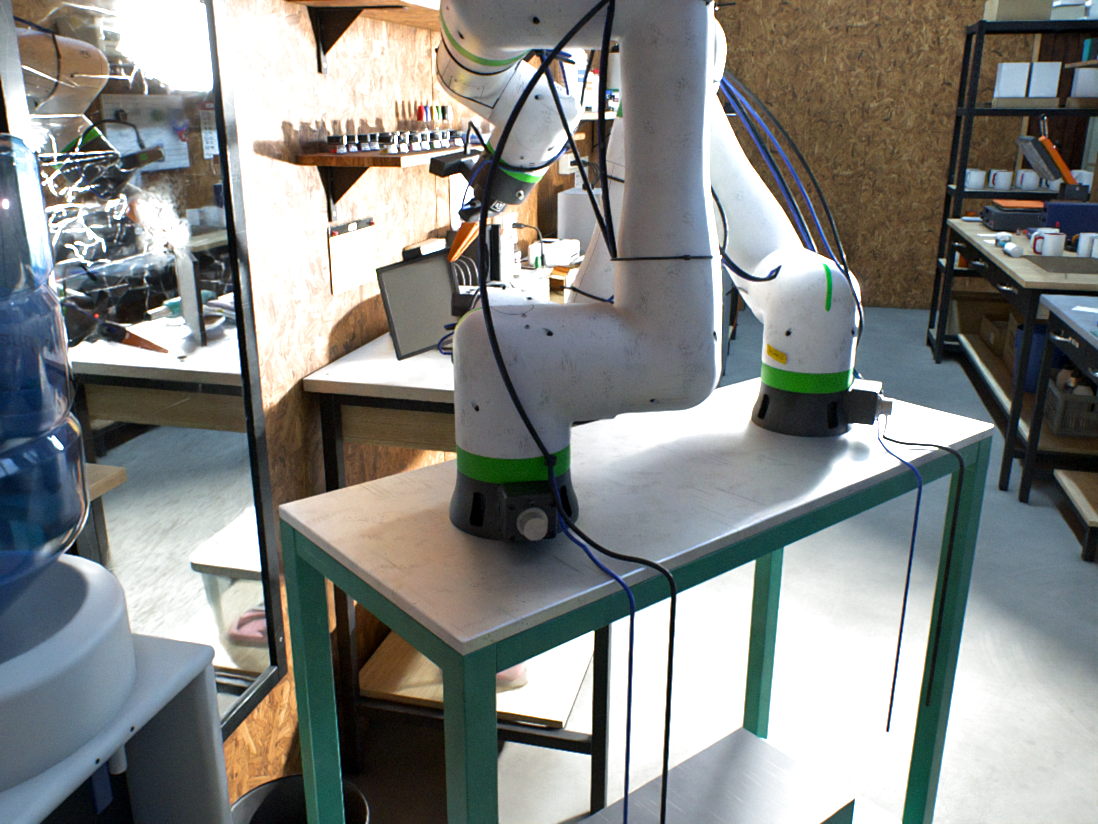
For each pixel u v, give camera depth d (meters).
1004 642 2.586
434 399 1.721
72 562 0.915
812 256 1.428
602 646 1.817
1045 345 3.319
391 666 2.115
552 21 1.003
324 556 1.094
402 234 2.190
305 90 1.714
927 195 6.566
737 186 1.503
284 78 1.641
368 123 1.973
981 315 5.353
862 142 6.569
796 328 1.383
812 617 2.710
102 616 0.827
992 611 2.744
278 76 1.622
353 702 2.011
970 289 6.678
